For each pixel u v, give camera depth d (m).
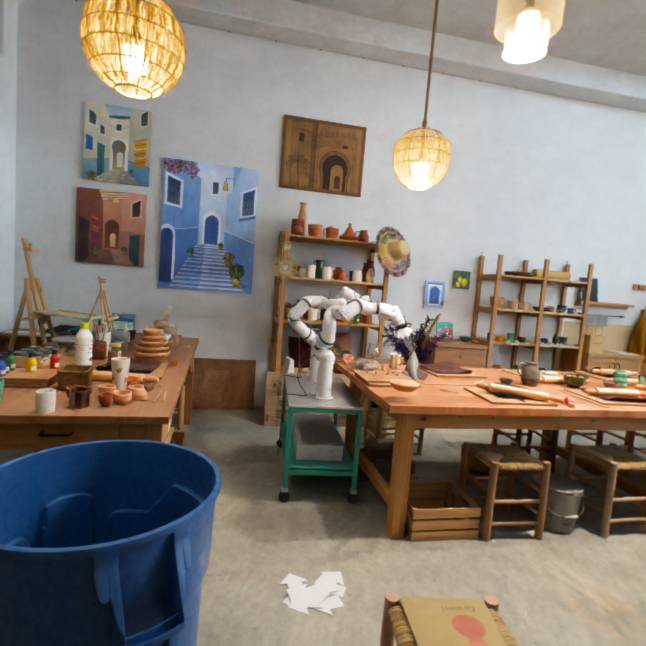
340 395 3.008
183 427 3.922
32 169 4.062
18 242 4.101
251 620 1.795
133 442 1.494
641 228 5.491
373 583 2.076
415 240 4.899
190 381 3.963
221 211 4.416
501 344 5.261
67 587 0.923
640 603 2.098
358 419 2.747
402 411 2.304
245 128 4.405
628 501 2.864
